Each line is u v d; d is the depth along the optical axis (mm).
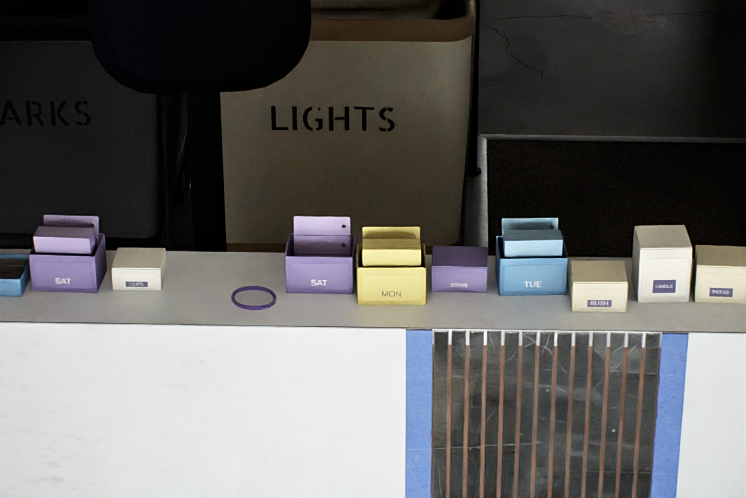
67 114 4792
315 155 4794
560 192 5609
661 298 2134
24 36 4674
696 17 6741
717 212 5500
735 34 6611
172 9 3442
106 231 4944
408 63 4676
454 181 4826
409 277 2120
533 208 5526
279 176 4828
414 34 4637
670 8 6812
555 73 6332
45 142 4826
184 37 3467
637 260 2130
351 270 2143
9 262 2186
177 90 3524
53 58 4726
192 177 3640
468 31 4655
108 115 4787
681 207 5527
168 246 4981
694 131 5955
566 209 5520
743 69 6358
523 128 5977
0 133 4824
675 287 2128
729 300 2133
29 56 4725
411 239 2131
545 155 5816
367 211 4866
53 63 4731
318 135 4769
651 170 5728
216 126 3603
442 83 4696
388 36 4642
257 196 4856
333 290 2154
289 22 3473
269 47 3490
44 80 4749
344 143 4781
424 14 5057
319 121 4751
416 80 4695
